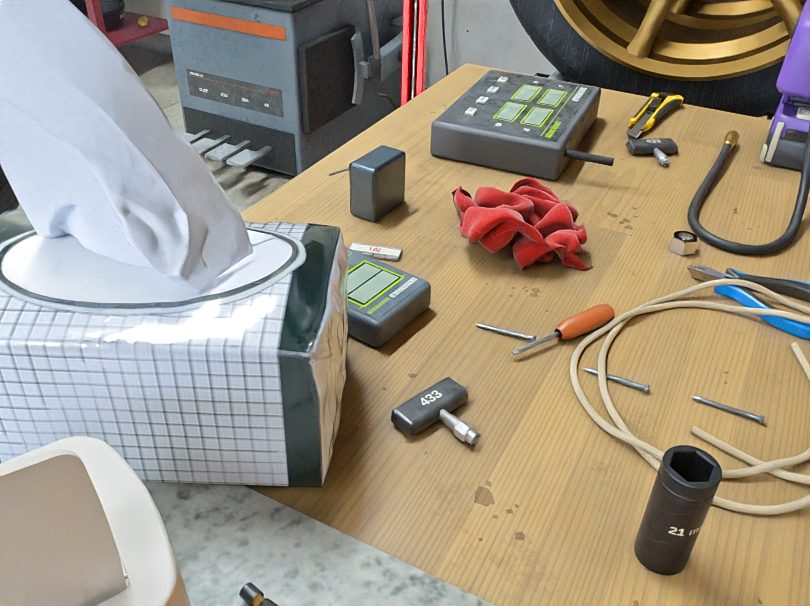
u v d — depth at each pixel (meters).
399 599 0.414
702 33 1.328
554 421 0.536
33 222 0.467
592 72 1.291
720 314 0.648
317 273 0.470
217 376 0.422
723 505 0.473
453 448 0.512
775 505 0.472
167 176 0.423
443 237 0.744
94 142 0.406
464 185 0.838
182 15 2.546
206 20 2.508
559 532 0.457
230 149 2.594
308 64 2.450
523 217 0.729
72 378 0.424
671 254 0.728
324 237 0.512
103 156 0.408
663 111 1.007
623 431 0.524
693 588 0.428
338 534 0.448
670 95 1.054
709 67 1.201
